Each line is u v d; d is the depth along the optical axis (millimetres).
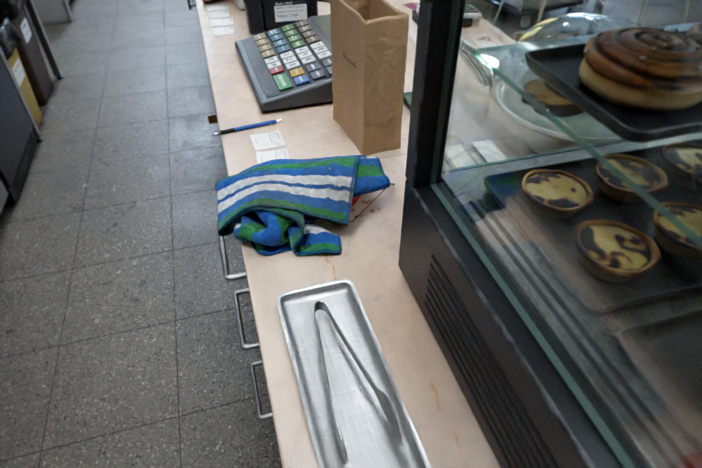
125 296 1979
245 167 897
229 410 1617
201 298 1971
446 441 522
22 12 3001
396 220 788
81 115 3068
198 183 2542
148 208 2392
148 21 4297
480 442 521
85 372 1722
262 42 1227
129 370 1728
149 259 2134
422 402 555
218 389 1674
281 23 1358
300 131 991
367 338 614
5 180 2294
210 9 1531
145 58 3712
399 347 609
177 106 3155
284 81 1063
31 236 2243
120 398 1649
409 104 1044
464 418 541
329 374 580
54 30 4138
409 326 633
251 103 1079
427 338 619
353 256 727
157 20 4315
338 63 932
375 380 574
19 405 1630
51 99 3225
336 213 736
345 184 746
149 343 1812
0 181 2254
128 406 1628
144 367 1737
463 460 507
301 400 557
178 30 4138
